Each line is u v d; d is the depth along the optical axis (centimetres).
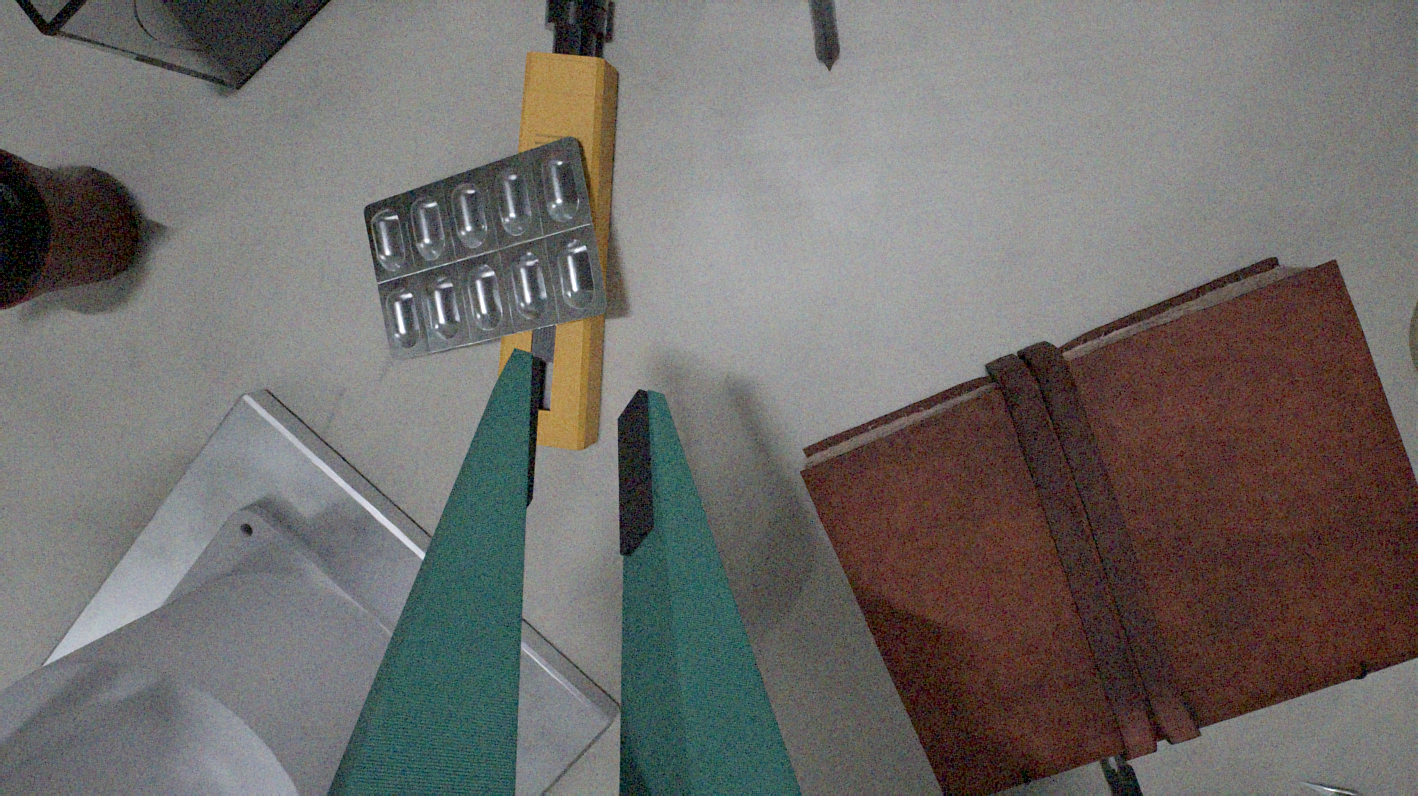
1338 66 26.0
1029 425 25.6
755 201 28.9
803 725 31.6
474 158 29.9
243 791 24.5
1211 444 25.0
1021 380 25.7
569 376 28.6
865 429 29.0
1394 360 27.1
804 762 31.8
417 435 31.7
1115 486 25.8
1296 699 29.1
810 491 26.7
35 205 27.9
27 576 34.9
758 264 29.2
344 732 26.9
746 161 28.7
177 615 27.6
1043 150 27.5
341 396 31.9
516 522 12.6
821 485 26.6
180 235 31.7
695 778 11.2
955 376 28.9
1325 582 25.1
